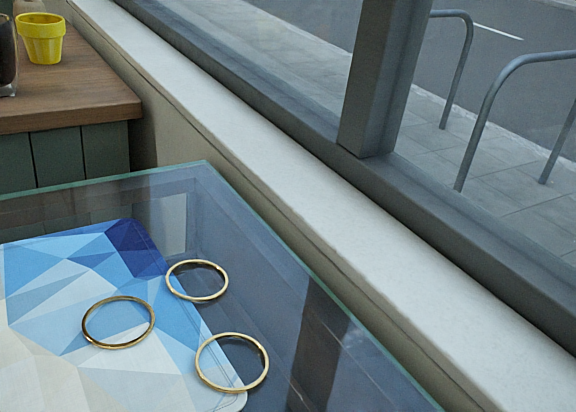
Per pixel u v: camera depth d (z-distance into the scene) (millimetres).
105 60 1324
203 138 882
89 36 1416
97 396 446
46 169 1079
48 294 541
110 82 1133
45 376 457
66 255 597
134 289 562
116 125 1110
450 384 492
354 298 598
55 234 627
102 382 458
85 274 573
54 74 1137
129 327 515
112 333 506
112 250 614
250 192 771
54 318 515
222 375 478
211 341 509
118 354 486
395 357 555
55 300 535
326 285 644
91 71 1178
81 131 1077
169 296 558
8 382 448
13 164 1037
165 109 1014
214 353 499
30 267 573
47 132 1040
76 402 439
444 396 502
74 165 1107
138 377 467
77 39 1369
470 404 475
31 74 1123
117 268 588
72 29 1442
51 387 448
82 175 1129
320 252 643
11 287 544
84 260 593
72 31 1426
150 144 1143
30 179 1072
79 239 624
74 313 523
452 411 497
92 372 466
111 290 557
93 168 1134
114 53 1240
